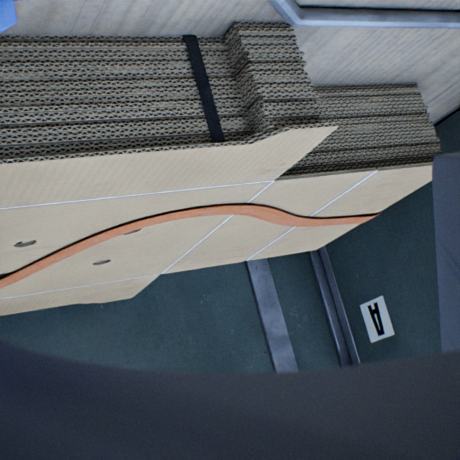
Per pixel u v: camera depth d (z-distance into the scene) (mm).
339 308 1345
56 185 648
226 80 696
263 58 690
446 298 125
